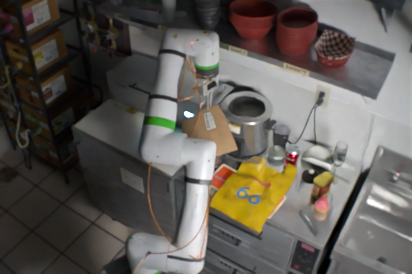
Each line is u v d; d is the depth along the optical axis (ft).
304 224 5.739
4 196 9.883
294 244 6.167
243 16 5.432
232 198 6.084
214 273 7.880
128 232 9.153
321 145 6.993
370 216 6.720
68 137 9.886
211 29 6.016
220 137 6.196
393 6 4.115
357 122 6.330
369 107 6.066
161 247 5.114
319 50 5.441
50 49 8.431
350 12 5.413
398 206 6.267
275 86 6.856
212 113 6.181
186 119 6.631
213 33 5.298
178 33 5.349
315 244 5.501
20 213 9.494
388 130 6.079
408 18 4.984
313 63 5.313
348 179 6.372
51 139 9.425
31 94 8.791
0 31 8.033
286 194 6.164
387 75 5.178
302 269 6.119
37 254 8.644
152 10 6.312
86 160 7.726
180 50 5.371
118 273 5.735
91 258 8.617
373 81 5.017
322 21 5.732
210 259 7.307
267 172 6.393
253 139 6.503
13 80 8.913
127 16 6.441
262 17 5.885
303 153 6.813
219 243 6.830
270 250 6.149
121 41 8.303
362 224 6.745
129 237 5.241
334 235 6.848
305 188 6.248
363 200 6.564
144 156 5.175
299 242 5.799
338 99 6.309
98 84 9.629
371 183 6.312
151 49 7.994
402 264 6.111
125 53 8.441
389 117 5.956
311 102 6.625
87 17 8.472
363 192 6.164
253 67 6.897
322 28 5.795
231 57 7.036
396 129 5.987
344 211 6.728
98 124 7.410
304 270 6.106
